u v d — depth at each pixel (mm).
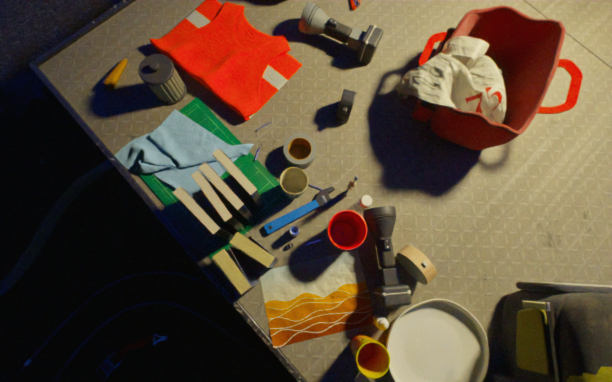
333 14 1084
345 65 1039
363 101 1011
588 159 979
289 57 1035
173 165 934
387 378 828
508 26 942
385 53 1053
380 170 958
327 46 1055
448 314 856
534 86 864
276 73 1022
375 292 852
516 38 956
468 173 962
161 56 900
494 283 888
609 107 1022
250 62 1024
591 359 603
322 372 828
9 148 1976
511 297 846
